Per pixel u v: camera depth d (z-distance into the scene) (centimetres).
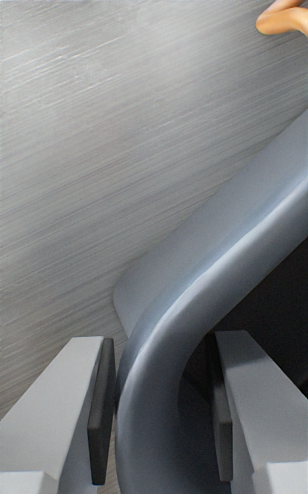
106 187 23.7
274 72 24.9
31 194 23.0
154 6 23.5
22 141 22.8
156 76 23.7
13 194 22.9
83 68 23.1
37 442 8.2
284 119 25.1
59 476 7.3
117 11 23.2
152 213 24.2
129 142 23.7
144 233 24.2
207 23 24.0
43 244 23.3
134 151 23.8
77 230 23.5
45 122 22.9
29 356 23.5
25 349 23.4
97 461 9.9
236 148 24.8
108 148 23.5
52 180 23.2
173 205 24.3
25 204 23.0
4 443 8.2
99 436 9.7
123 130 23.6
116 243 23.9
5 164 22.7
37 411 9.2
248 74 24.6
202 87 24.2
